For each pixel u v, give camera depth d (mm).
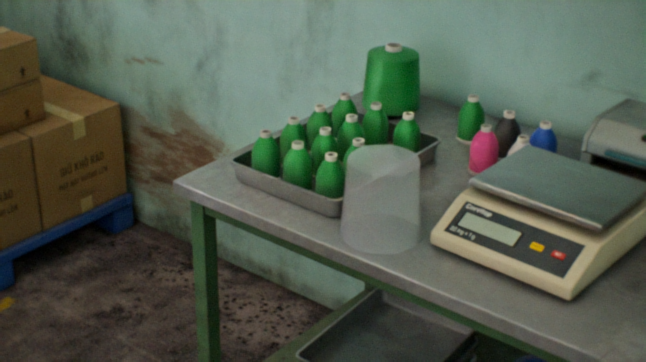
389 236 1996
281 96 2997
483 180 1964
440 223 1944
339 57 2804
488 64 2509
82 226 3623
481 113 2359
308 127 2294
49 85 3562
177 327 3082
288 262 3236
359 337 2564
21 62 3172
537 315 1760
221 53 3093
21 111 3214
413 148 2262
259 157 2154
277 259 3264
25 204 3236
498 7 2435
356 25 2727
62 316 3125
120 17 3334
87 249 3482
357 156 2117
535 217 1898
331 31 2789
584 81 2361
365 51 2739
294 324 3106
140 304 3190
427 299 1849
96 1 3384
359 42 2741
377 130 2299
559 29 2355
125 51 3380
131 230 3603
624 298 1812
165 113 3362
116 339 3023
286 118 3016
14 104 3185
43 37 3643
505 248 1862
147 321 3108
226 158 2298
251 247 3324
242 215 2092
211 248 2270
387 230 2017
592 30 2304
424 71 2639
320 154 2169
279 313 3157
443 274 1874
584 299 1807
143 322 3103
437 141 2278
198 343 2393
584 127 2403
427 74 2636
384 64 2454
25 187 3216
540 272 1807
